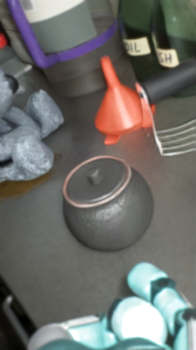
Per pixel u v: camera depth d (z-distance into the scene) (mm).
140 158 560
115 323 185
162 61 608
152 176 523
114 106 617
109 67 598
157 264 418
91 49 703
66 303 420
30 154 572
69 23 671
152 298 253
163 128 594
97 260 449
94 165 444
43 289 444
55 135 684
